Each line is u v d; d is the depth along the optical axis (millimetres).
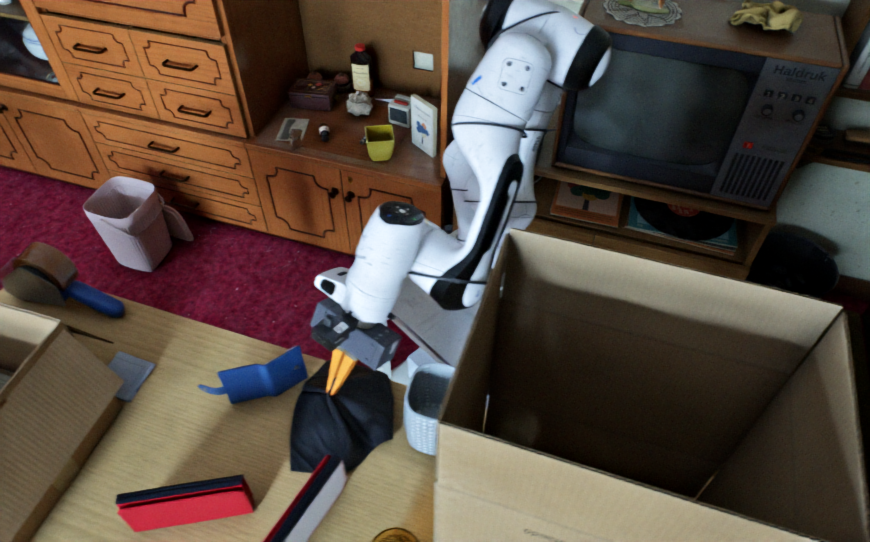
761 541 523
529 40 913
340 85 2259
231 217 2424
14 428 886
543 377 923
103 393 1004
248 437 1104
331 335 936
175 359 1214
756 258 2170
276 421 1124
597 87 1591
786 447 708
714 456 919
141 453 1085
